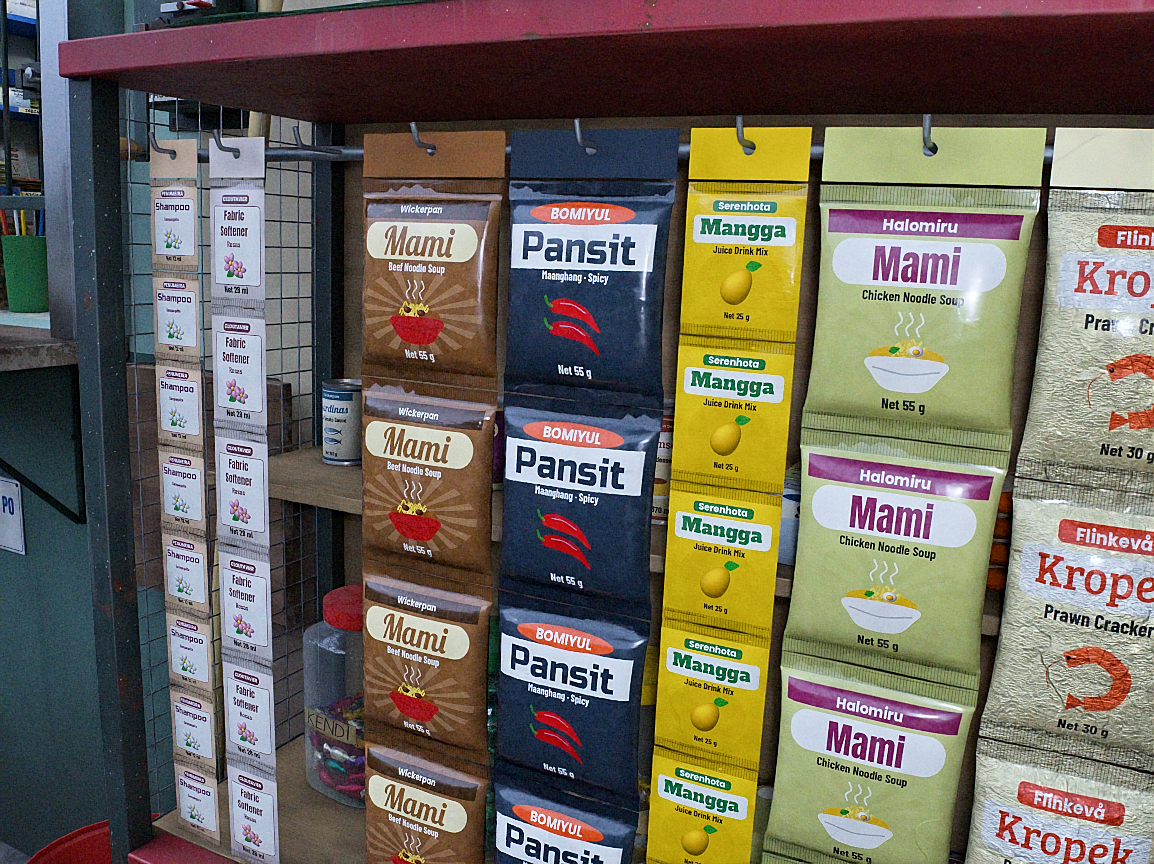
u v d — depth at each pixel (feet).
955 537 1.900
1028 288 2.681
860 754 2.044
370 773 2.697
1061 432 1.789
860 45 1.916
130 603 3.001
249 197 2.616
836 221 1.925
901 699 2.023
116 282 2.819
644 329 2.134
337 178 3.619
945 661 1.965
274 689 4.263
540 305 2.219
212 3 3.490
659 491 2.886
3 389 4.816
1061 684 1.832
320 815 3.371
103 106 2.702
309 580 4.070
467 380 2.392
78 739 4.976
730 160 2.032
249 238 2.631
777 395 2.059
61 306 4.092
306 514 4.022
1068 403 1.762
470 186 2.307
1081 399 1.745
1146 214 1.707
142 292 4.262
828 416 2.015
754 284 2.040
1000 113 2.644
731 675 2.196
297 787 3.539
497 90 2.702
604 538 2.241
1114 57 1.864
